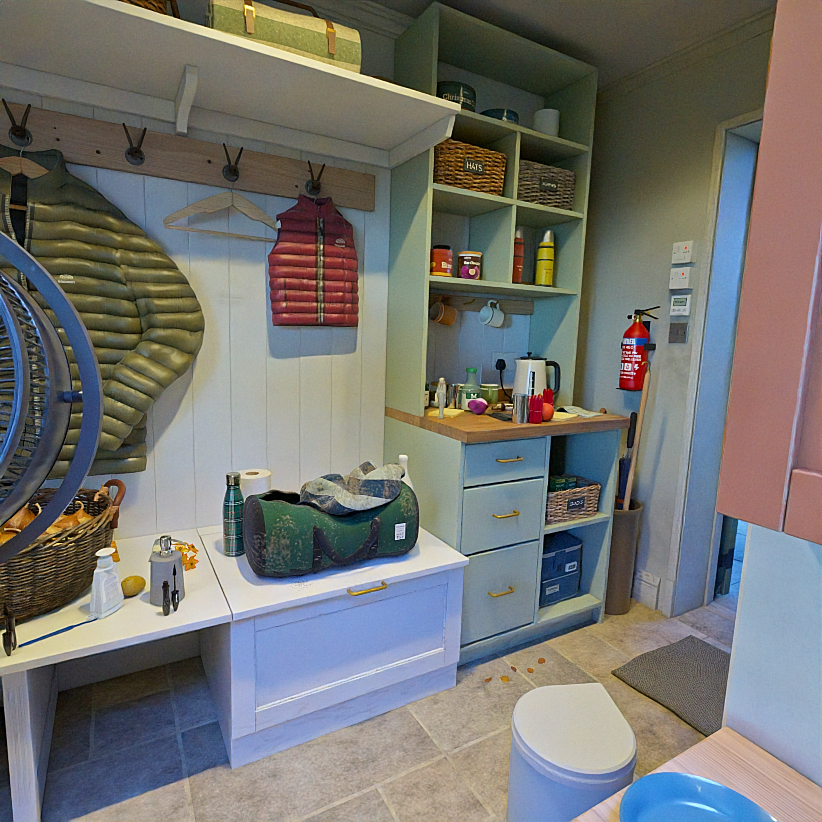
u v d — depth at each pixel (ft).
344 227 6.304
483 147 7.128
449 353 7.616
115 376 5.092
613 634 7.083
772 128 0.991
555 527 6.602
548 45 7.022
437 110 5.400
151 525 5.916
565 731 3.882
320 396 6.712
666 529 7.604
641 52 7.114
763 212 1.010
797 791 1.208
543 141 6.860
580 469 7.525
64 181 4.871
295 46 4.645
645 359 7.575
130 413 5.138
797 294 0.966
